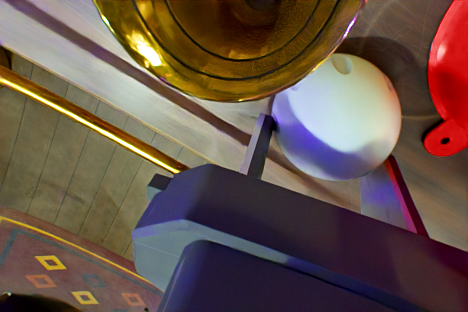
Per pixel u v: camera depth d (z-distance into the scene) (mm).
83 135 1160
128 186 1238
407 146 177
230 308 64
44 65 189
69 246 1432
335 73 118
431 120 169
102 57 181
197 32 76
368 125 107
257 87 58
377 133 108
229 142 193
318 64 51
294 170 195
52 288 1569
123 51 177
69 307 1617
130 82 185
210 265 69
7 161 1263
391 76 162
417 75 160
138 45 57
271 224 78
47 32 180
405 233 87
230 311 63
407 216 109
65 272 1511
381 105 111
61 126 1156
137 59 55
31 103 1130
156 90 185
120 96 190
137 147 148
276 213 81
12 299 1617
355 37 156
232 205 80
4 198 1352
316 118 111
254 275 70
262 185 88
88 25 174
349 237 81
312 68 51
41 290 1581
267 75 61
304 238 78
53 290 1574
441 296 76
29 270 1527
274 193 87
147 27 61
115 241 1388
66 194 1303
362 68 121
